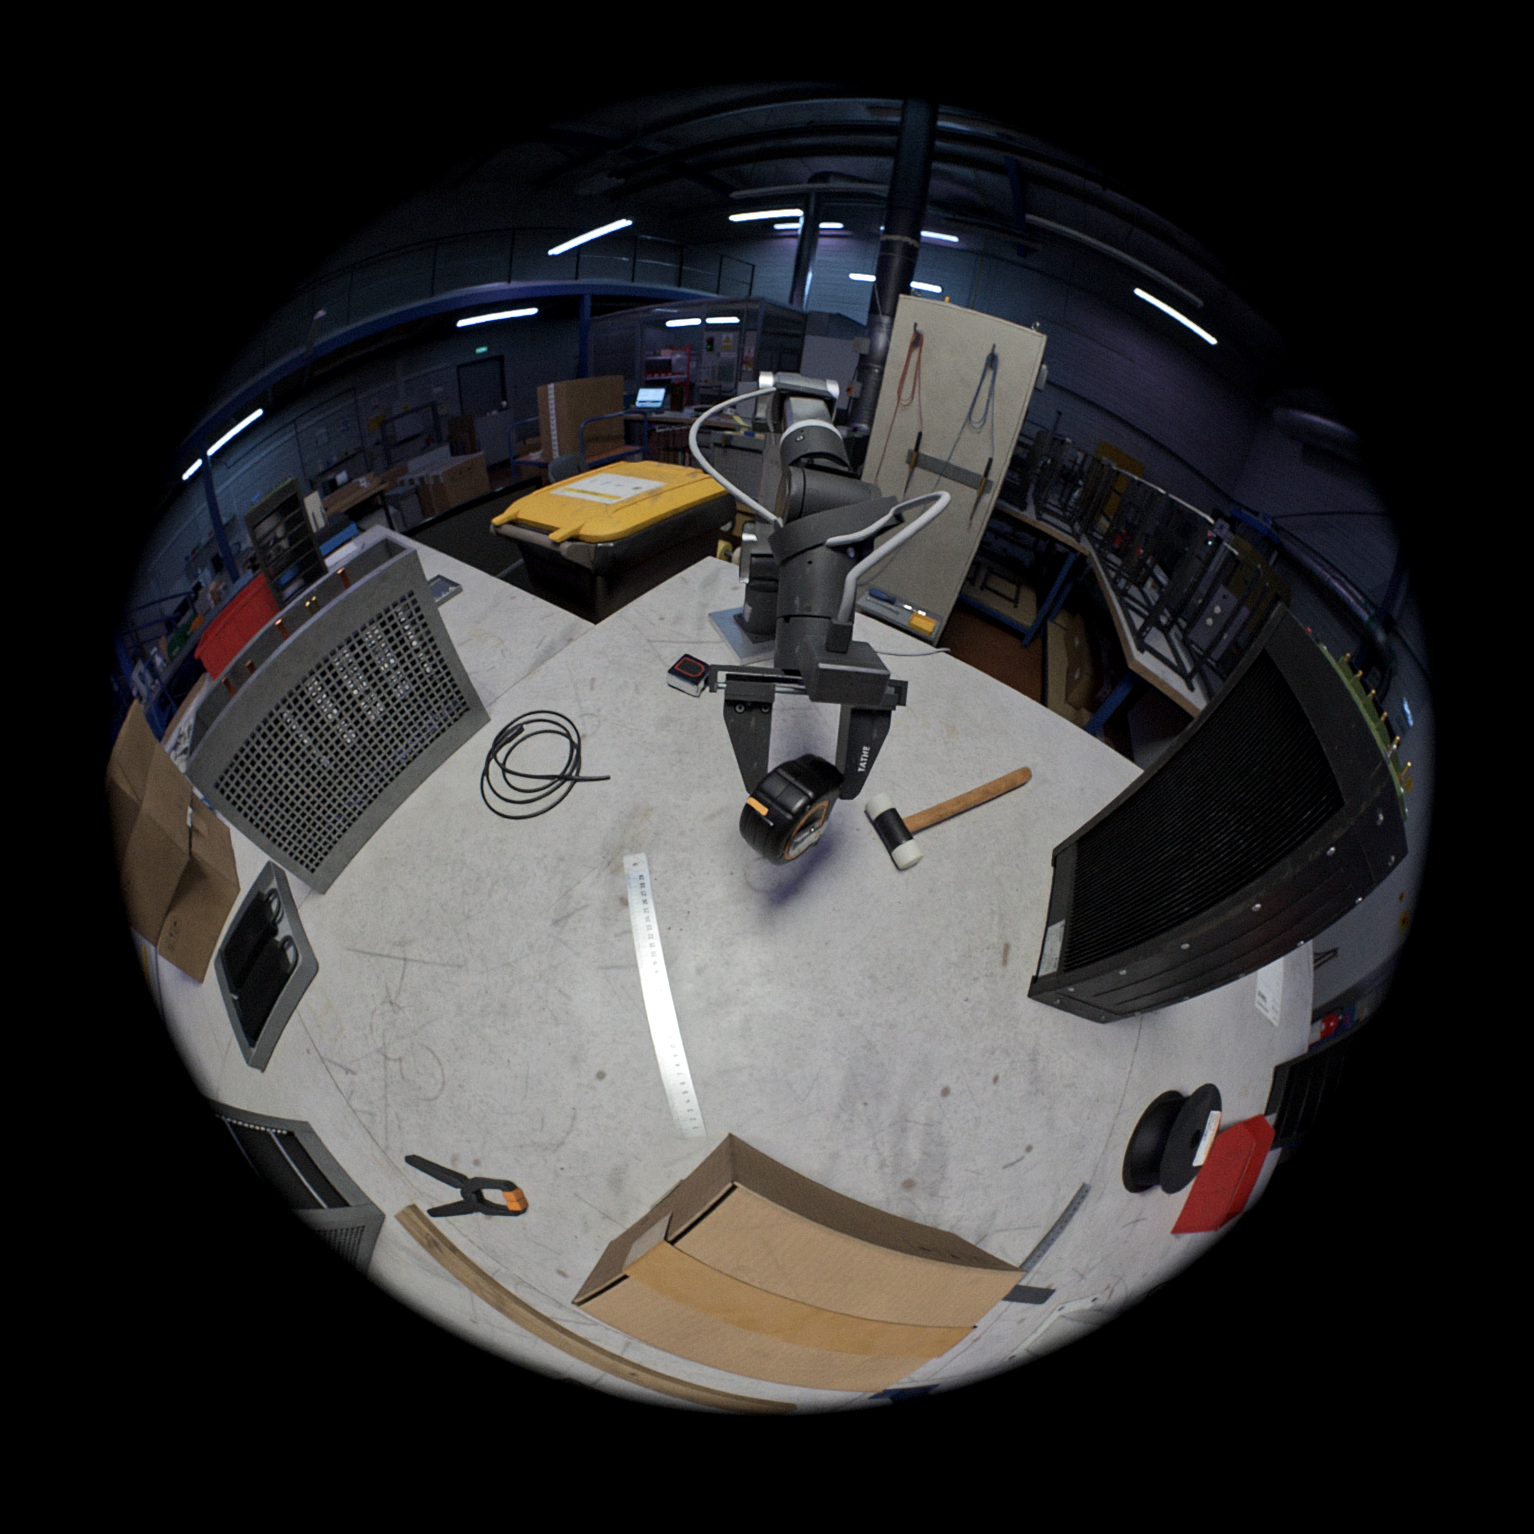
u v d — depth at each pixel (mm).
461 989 318
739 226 3866
